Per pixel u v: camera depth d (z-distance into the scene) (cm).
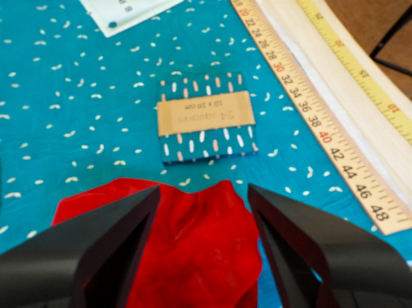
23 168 26.3
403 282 6.8
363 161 24.2
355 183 23.3
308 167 24.7
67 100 29.5
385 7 157.0
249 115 25.8
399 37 147.8
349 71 29.1
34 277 6.6
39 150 27.0
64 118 28.5
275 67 29.3
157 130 27.3
